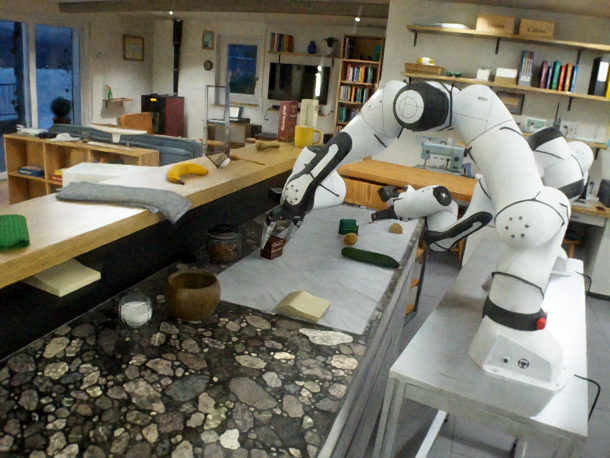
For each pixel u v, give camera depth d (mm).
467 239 3884
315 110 2103
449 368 973
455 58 4087
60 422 732
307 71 6913
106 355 929
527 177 866
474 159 957
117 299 1160
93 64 6605
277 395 866
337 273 1445
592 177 3947
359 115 1123
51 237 790
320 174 1167
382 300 1292
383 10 4475
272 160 1685
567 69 3608
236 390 869
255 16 6387
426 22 3866
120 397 813
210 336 1041
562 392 907
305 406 842
